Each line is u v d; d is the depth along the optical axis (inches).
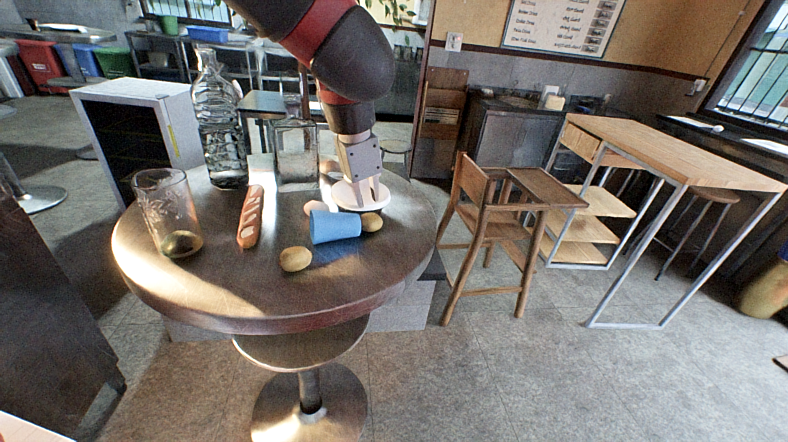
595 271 93.93
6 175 84.48
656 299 86.59
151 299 20.29
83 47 156.73
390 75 14.60
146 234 24.78
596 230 93.69
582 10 106.86
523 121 104.33
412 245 27.57
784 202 86.31
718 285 95.20
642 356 70.08
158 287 20.64
